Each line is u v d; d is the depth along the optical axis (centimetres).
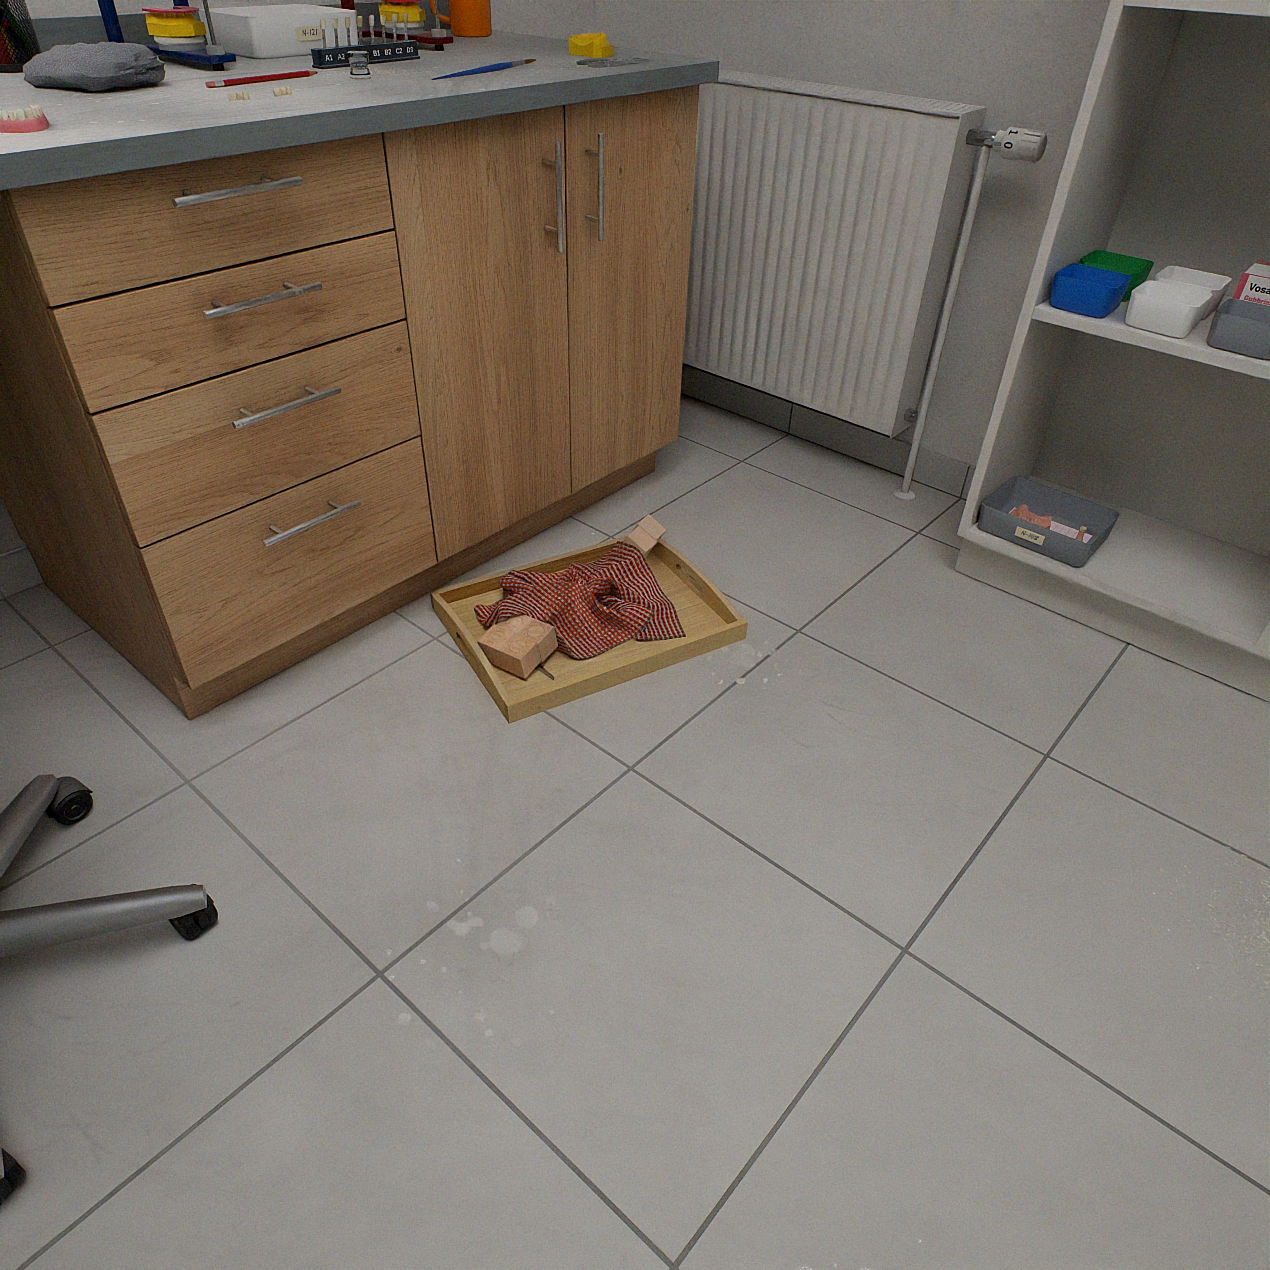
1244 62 135.6
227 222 107.3
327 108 109.4
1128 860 124.6
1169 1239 88.8
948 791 133.6
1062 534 157.5
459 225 132.0
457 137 125.6
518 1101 97.4
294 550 134.4
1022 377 153.8
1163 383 162.3
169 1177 90.8
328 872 119.7
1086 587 162.4
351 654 154.3
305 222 114.5
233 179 105.8
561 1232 87.9
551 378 160.0
